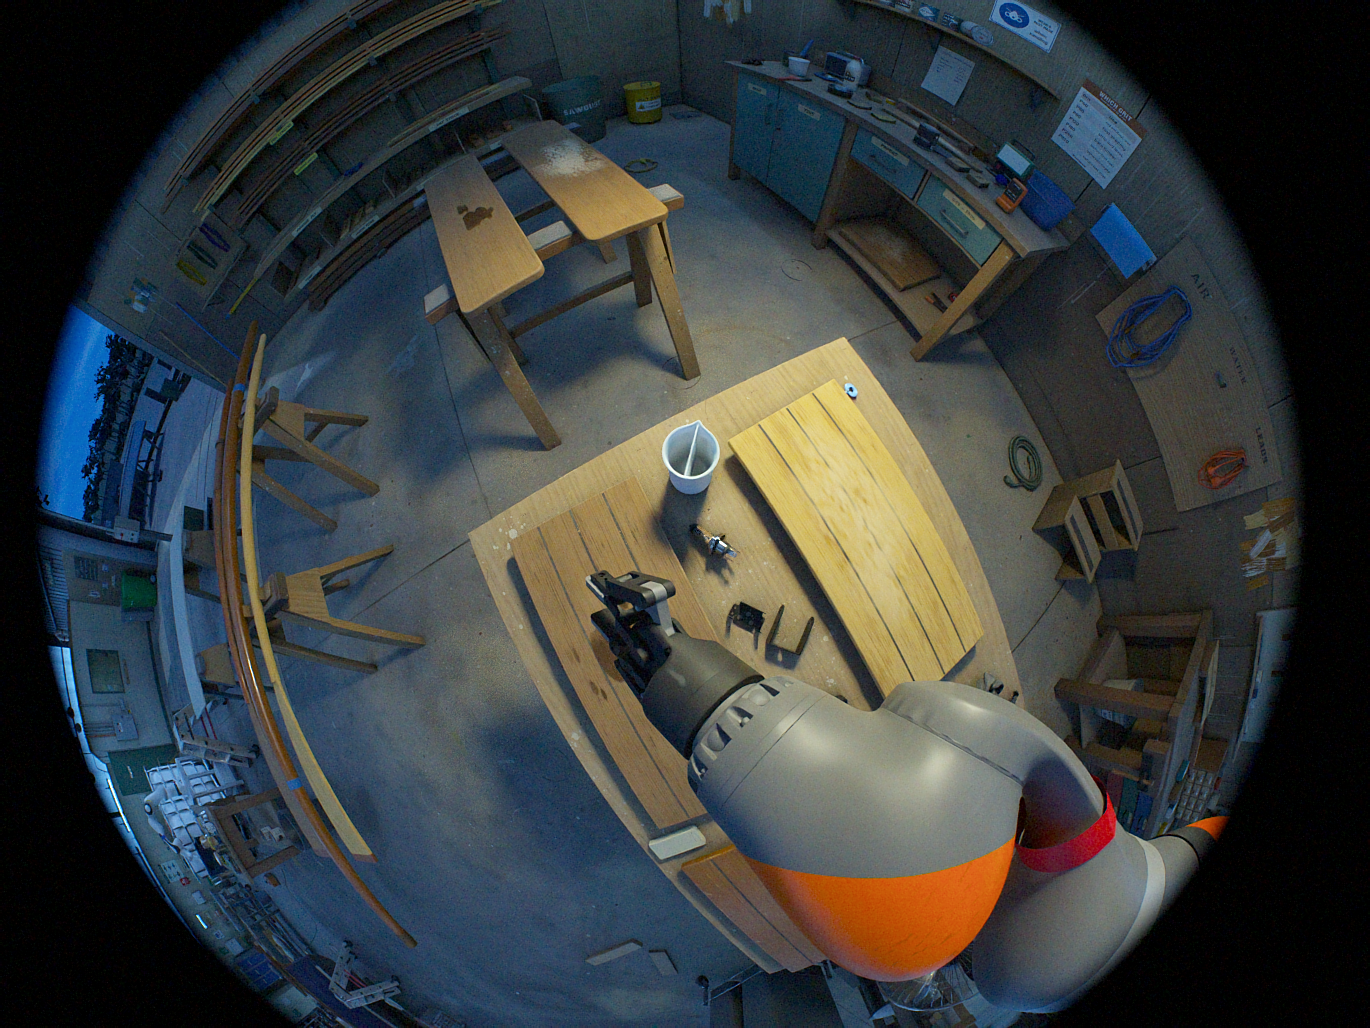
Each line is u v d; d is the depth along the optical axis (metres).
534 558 0.556
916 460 0.589
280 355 1.786
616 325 1.511
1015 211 0.603
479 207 0.793
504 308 1.528
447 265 0.742
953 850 0.069
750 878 0.430
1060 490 1.176
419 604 1.332
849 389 0.620
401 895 0.989
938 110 0.654
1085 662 1.056
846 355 0.633
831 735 0.143
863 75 0.735
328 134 0.735
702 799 0.159
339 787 1.151
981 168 0.635
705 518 0.591
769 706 0.167
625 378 1.456
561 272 1.602
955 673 0.512
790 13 0.615
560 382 1.472
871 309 1.475
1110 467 0.843
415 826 1.119
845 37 0.601
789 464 0.561
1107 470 0.858
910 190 0.836
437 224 0.799
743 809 0.134
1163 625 0.557
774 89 0.889
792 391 0.624
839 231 1.386
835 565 0.529
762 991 0.593
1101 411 0.853
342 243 1.472
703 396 1.423
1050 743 0.080
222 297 1.060
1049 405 1.173
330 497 1.463
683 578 0.539
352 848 0.454
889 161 0.807
